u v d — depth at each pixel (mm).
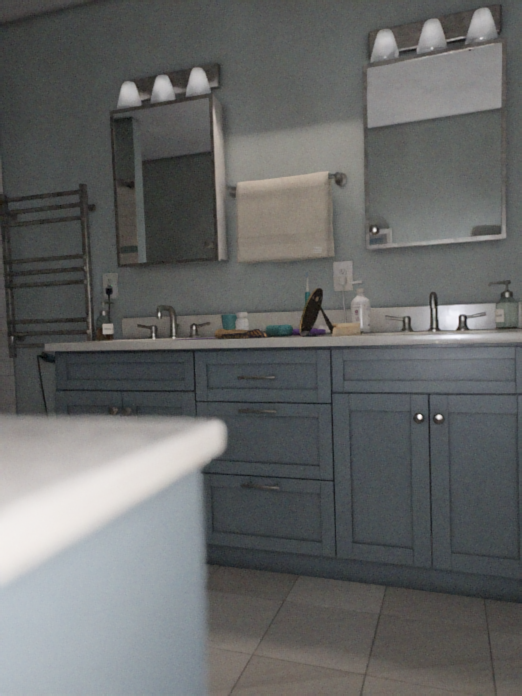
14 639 220
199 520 382
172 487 343
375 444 1814
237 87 2441
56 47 2725
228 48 2443
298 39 2342
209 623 1712
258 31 2395
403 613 1735
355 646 1569
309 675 1449
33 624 230
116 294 2698
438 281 2219
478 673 1440
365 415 1819
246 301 2488
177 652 347
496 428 1693
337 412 1840
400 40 2185
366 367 1808
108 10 2621
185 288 2582
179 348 1988
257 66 2406
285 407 1898
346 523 1854
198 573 380
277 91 2384
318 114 2333
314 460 1885
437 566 1767
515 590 1781
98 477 255
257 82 2410
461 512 1741
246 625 1695
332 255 2314
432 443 1748
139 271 2655
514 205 2115
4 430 380
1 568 198
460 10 2137
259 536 1959
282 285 2429
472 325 2169
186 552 360
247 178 2451
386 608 1767
